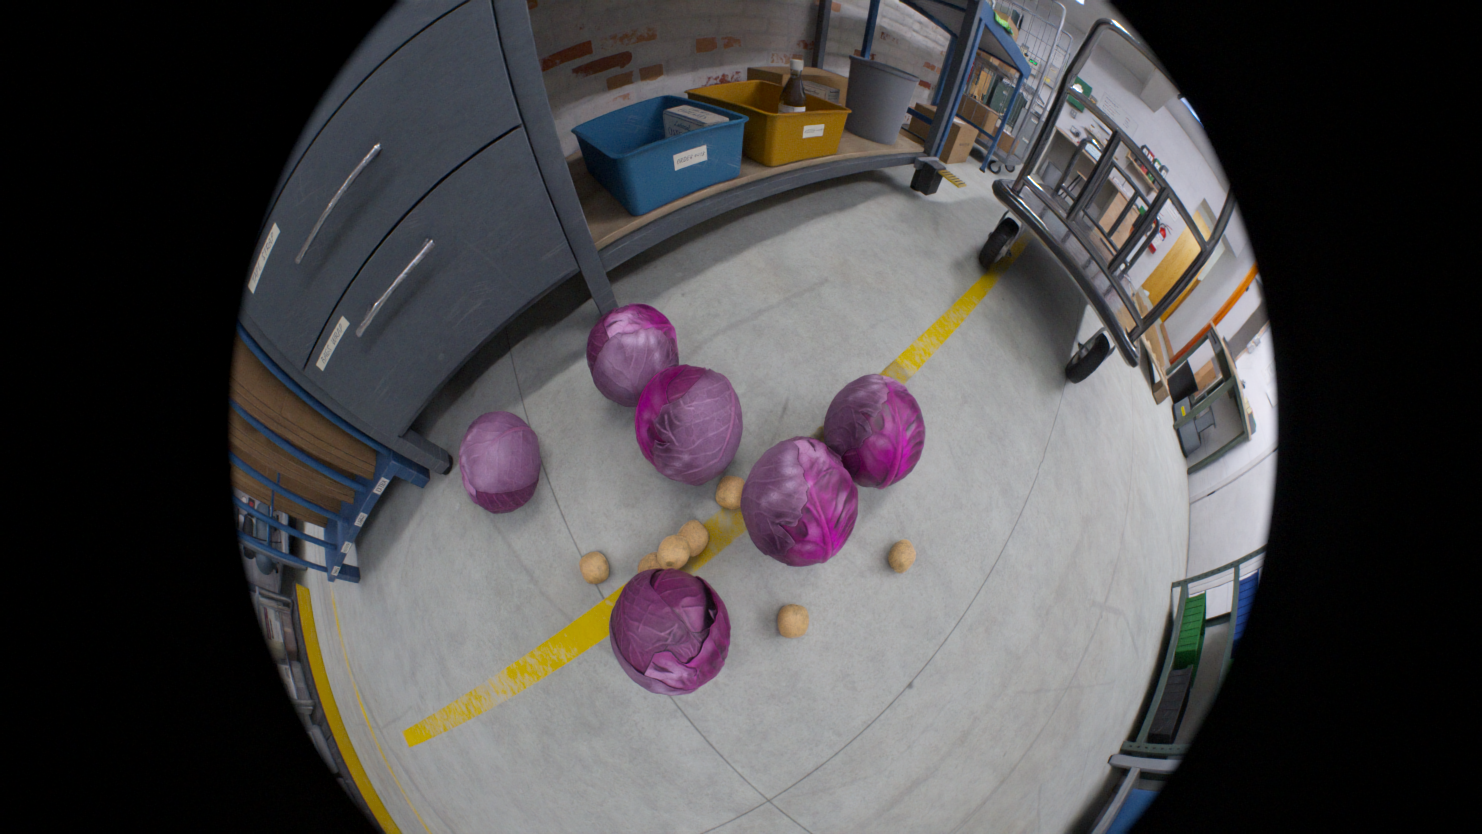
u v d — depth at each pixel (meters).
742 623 0.420
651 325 0.434
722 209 0.560
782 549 0.347
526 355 0.580
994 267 0.796
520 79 0.150
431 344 0.287
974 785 0.260
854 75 0.557
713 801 0.291
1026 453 0.540
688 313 0.625
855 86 0.585
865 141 0.711
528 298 0.390
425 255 0.186
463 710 0.275
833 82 0.723
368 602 0.284
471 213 0.227
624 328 0.415
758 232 0.740
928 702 0.361
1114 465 0.538
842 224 0.780
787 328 0.619
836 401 0.445
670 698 0.367
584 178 0.568
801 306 0.644
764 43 0.686
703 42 0.596
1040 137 0.338
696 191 0.518
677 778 0.307
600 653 0.384
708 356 0.587
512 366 0.569
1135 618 0.326
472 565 0.406
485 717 0.286
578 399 0.544
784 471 0.357
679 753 0.328
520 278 0.355
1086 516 0.479
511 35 0.090
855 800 0.288
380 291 0.165
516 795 0.216
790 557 0.355
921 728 0.341
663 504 0.482
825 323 0.629
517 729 0.295
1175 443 0.617
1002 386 0.603
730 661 0.397
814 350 0.602
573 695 0.348
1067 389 0.626
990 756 0.286
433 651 0.310
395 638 0.282
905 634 0.413
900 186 0.938
